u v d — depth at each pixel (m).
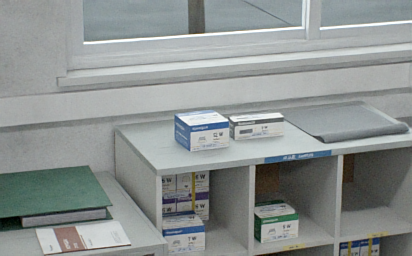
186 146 3.022
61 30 3.099
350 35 3.521
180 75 3.244
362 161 3.503
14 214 2.807
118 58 3.252
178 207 3.209
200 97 3.284
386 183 3.371
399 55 3.496
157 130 3.179
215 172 3.233
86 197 2.923
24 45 3.073
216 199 3.248
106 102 3.181
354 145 3.077
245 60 3.342
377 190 3.429
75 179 3.049
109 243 2.731
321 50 3.474
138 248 2.725
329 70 3.417
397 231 3.216
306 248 3.328
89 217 2.876
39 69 3.108
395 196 3.327
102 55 3.267
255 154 2.992
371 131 3.145
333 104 3.453
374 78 3.484
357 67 3.452
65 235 2.775
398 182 3.301
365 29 3.535
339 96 3.486
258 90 3.347
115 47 3.280
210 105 3.304
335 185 3.099
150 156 2.965
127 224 2.857
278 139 3.117
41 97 3.107
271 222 3.093
